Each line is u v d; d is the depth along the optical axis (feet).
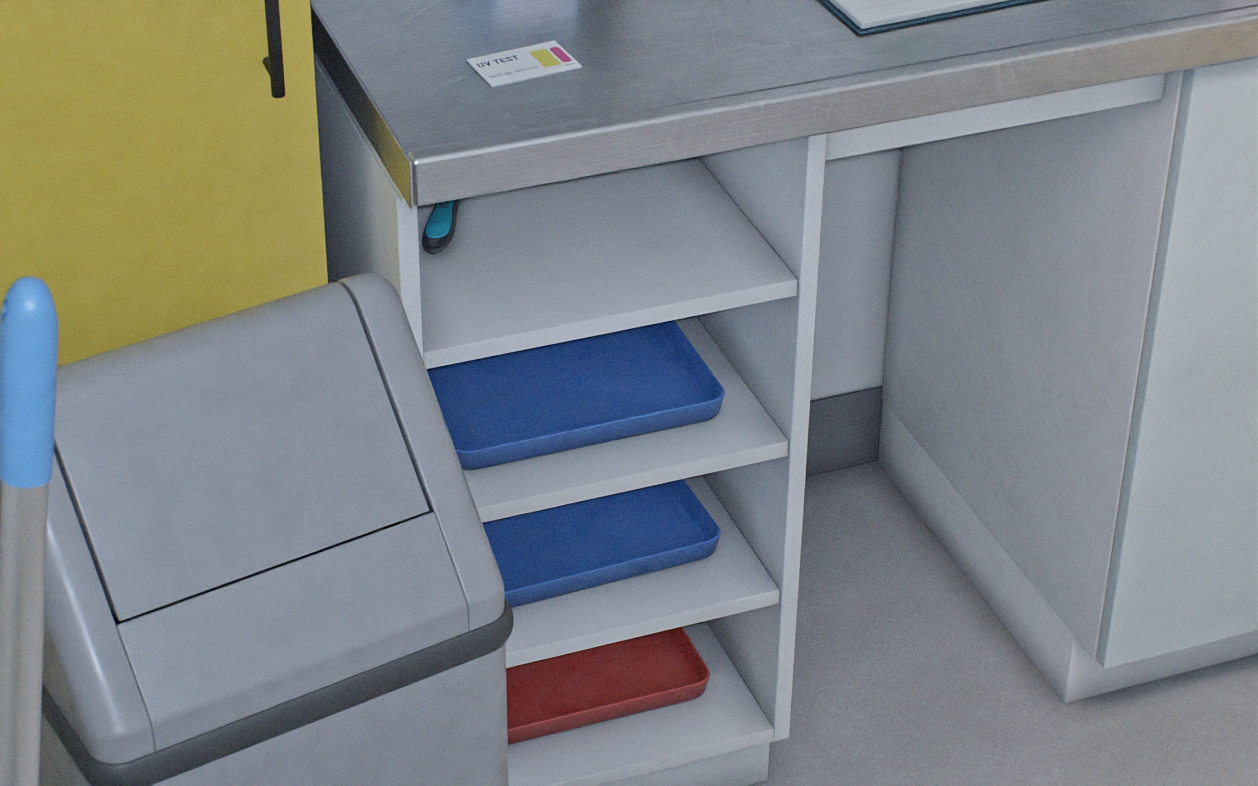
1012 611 9.695
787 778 9.080
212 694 6.198
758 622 8.666
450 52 7.295
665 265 7.775
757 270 7.755
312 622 6.334
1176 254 8.113
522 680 8.906
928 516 10.269
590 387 8.276
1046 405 9.087
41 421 4.035
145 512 6.215
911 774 9.103
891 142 7.641
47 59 6.753
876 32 7.422
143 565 6.189
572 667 8.966
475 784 6.862
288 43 6.981
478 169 6.857
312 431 6.427
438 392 8.245
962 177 9.371
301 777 6.489
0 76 6.732
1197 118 7.837
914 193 9.792
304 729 6.411
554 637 8.183
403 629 6.429
